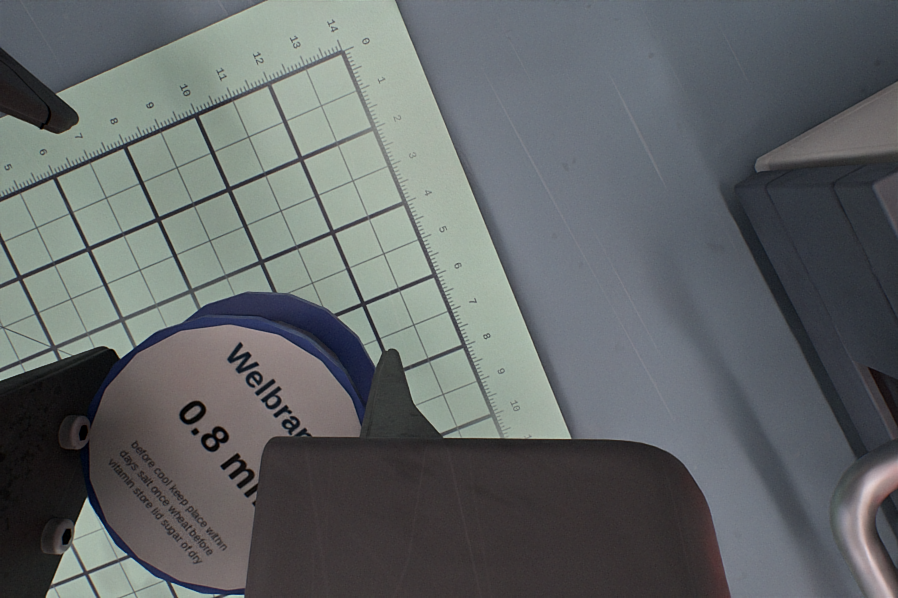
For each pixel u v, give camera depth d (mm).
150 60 228
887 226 146
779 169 208
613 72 228
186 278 237
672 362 241
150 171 232
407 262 235
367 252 235
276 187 232
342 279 236
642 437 244
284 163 231
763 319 238
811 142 202
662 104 229
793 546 248
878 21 225
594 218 235
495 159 233
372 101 228
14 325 240
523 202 234
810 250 186
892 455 156
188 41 227
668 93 229
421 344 238
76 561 251
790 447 244
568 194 234
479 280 235
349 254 235
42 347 241
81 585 252
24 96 113
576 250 236
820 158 184
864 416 212
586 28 227
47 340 241
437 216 233
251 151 231
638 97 229
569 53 228
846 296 181
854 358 196
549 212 235
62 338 240
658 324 239
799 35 226
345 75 227
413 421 98
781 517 247
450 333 238
